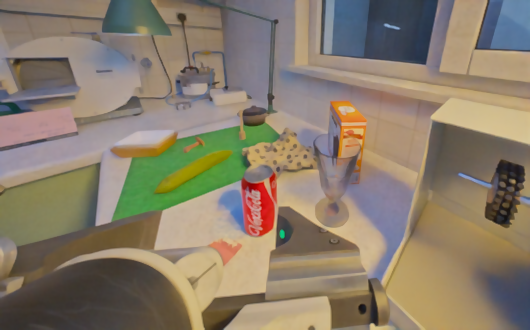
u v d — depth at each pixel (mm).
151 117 821
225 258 302
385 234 355
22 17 757
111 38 942
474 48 469
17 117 556
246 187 311
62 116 619
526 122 250
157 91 1119
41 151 556
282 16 828
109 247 108
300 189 454
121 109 803
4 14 729
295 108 878
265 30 940
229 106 998
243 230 351
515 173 216
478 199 358
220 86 1377
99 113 733
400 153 559
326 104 736
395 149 567
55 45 627
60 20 823
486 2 439
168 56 1121
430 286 266
